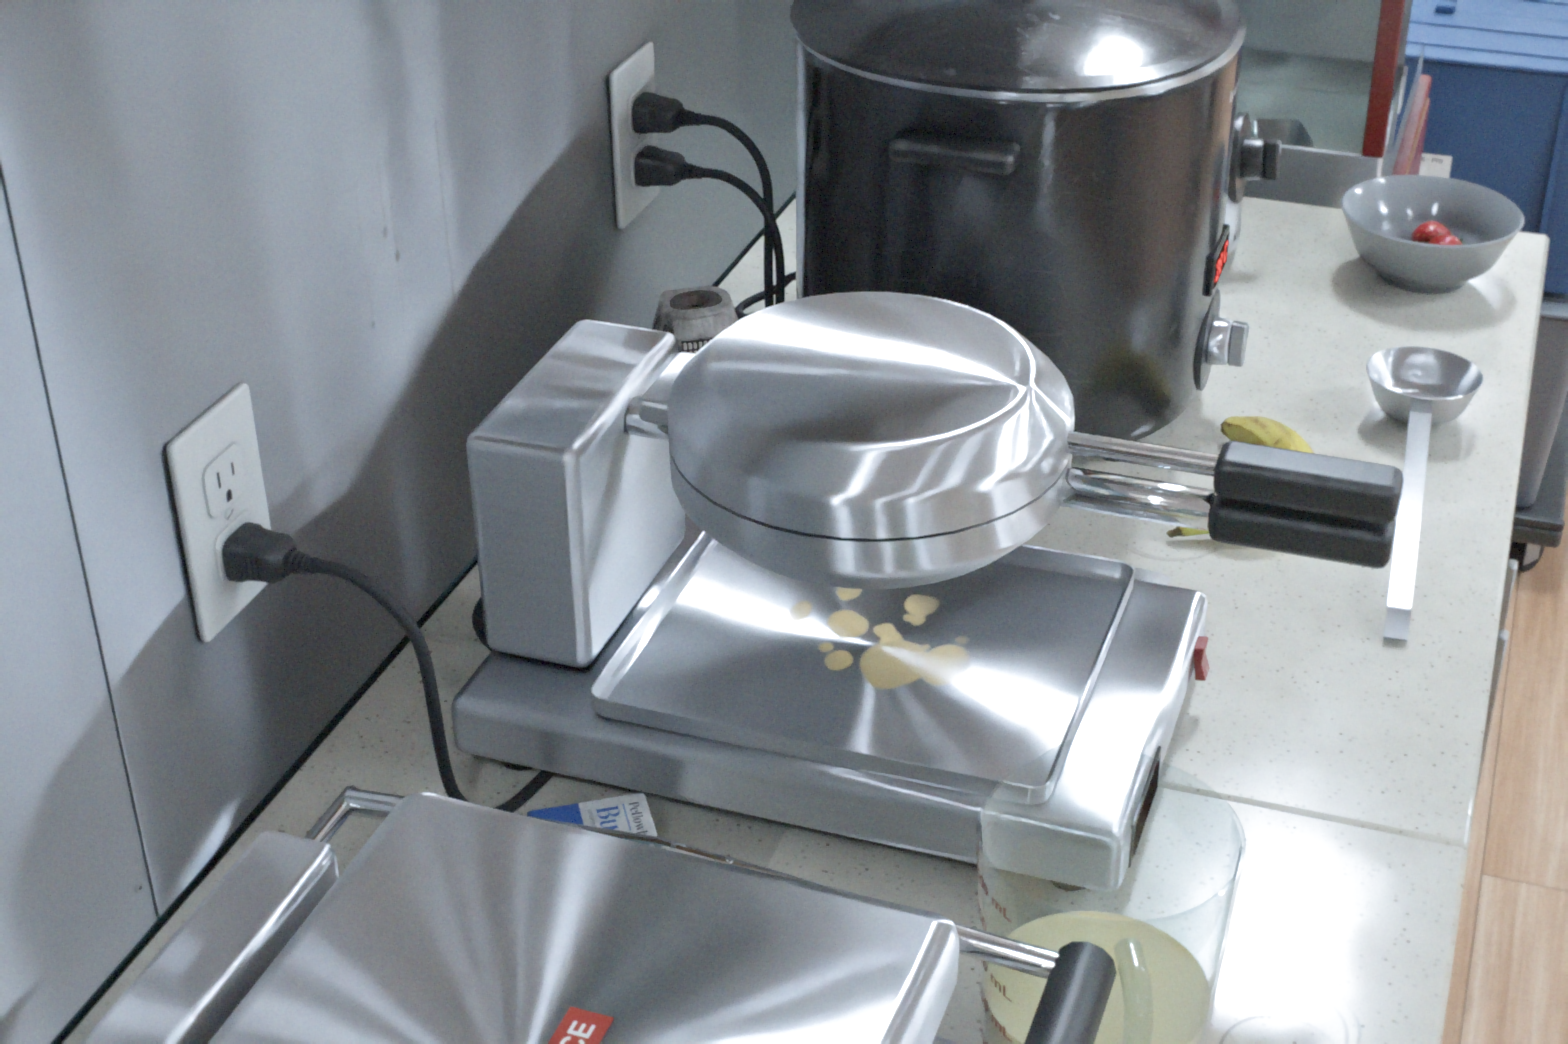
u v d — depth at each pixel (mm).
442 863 901
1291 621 1324
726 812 1175
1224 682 1271
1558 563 3073
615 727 1157
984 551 1078
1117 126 1346
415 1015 827
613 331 1242
